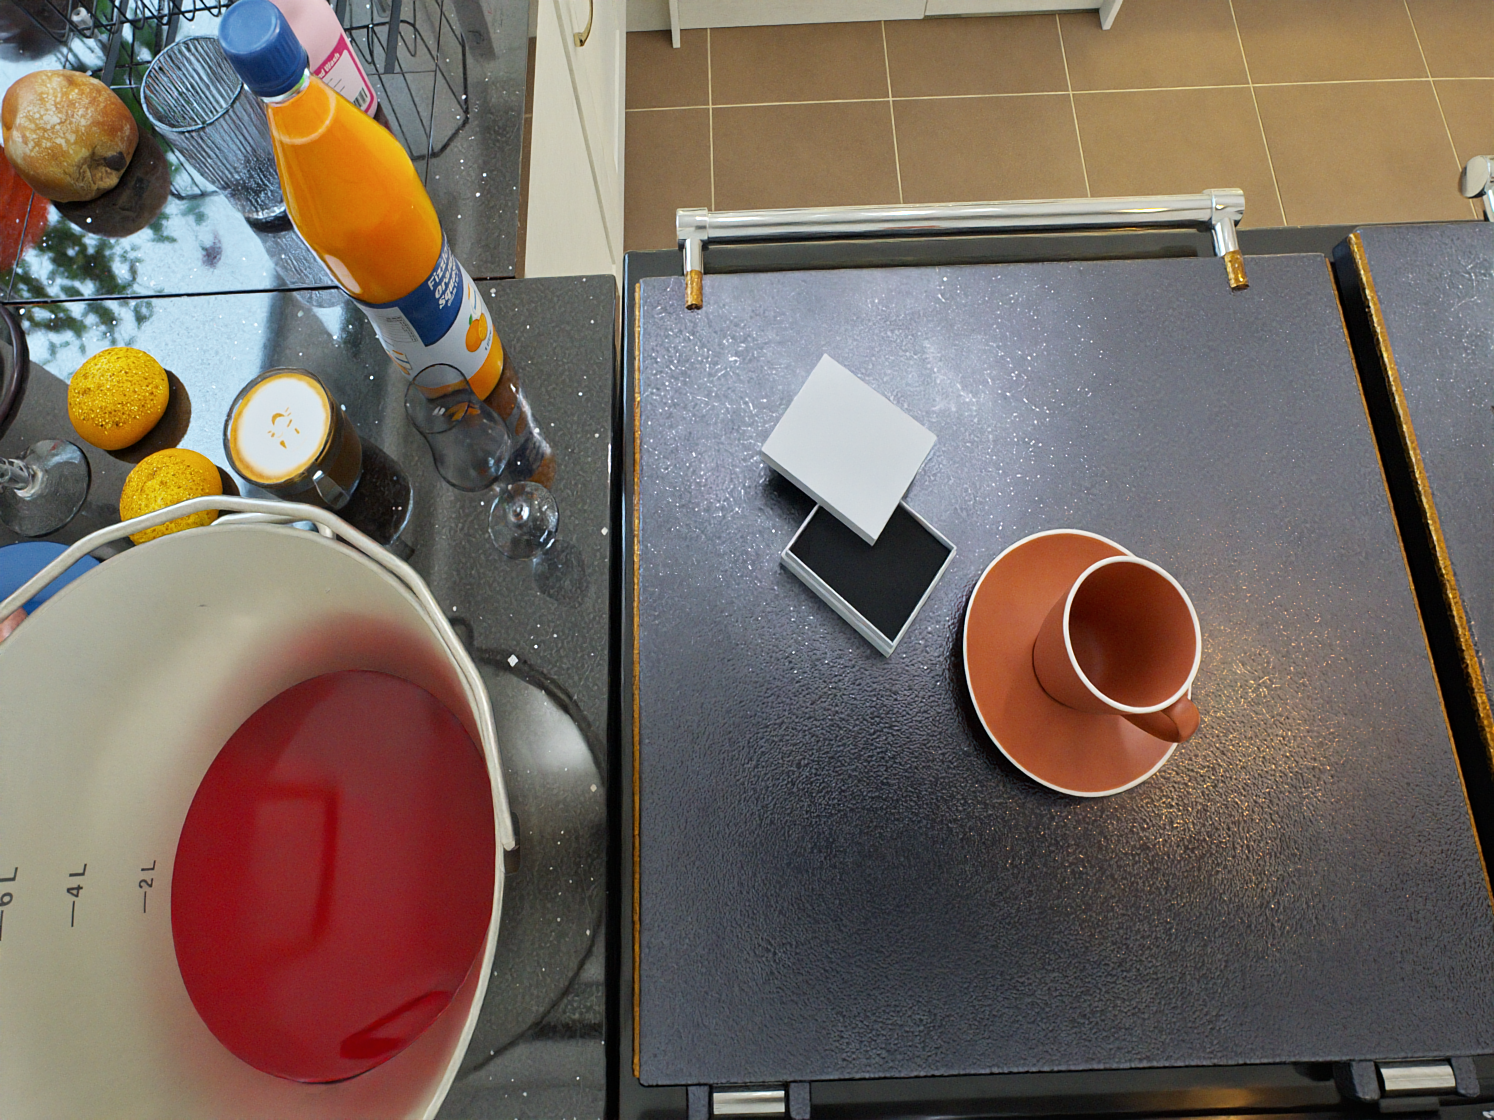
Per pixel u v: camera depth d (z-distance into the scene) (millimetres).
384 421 595
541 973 495
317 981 468
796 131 1765
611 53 1468
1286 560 519
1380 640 504
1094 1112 471
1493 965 455
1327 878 469
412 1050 446
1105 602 471
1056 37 1820
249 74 344
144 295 629
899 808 484
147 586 407
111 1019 424
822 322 571
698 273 579
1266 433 542
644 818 486
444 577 562
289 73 351
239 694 492
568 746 531
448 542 569
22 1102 370
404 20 695
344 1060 457
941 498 535
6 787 399
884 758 492
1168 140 1740
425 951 471
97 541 383
